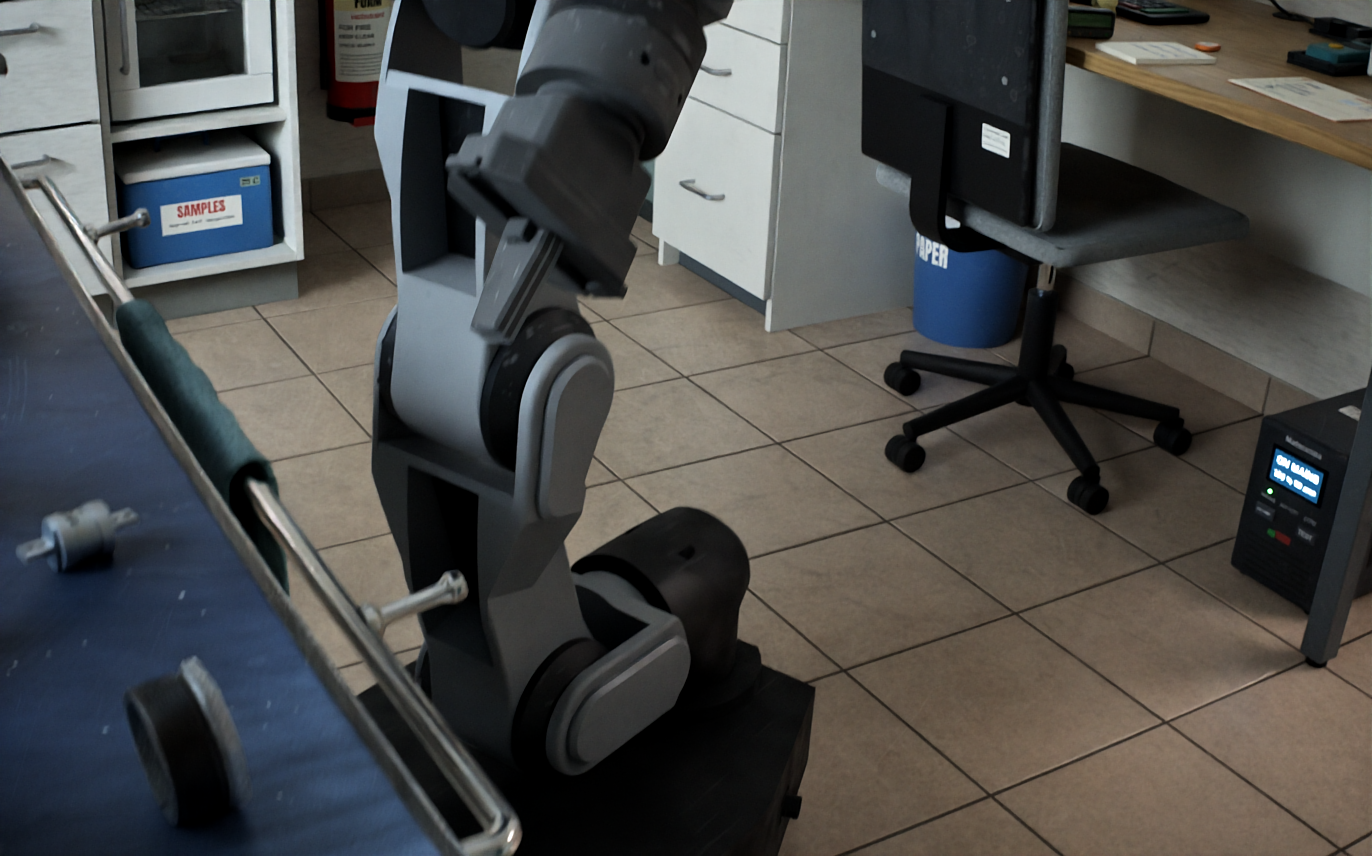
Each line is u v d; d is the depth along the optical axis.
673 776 1.617
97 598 0.790
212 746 0.618
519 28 1.218
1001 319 3.088
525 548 1.361
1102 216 2.399
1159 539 2.446
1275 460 2.242
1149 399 2.925
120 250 2.920
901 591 2.283
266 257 3.081
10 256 1.230
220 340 3.000
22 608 0.777
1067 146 2.750
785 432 2.736
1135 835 1.805
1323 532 2.189
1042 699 2.051
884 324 3.200
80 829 0.631
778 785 1.614
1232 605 2.274
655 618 1.577
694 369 2.960
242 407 2.741
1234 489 2.612
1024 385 2.679
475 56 3.764
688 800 1.583
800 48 2.898
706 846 1.521
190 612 0.783
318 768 0.679
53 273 1.199
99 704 0.710
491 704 1.475
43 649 0.746
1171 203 2.495
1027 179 2.240
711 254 3.227
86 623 0.769
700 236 3.250
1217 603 2.278
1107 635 2.194
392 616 0.873
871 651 2.141
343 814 0.652
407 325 1.328
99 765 0.670
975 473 2.626
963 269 3.026
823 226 3.096
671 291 3.314
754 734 1.687
